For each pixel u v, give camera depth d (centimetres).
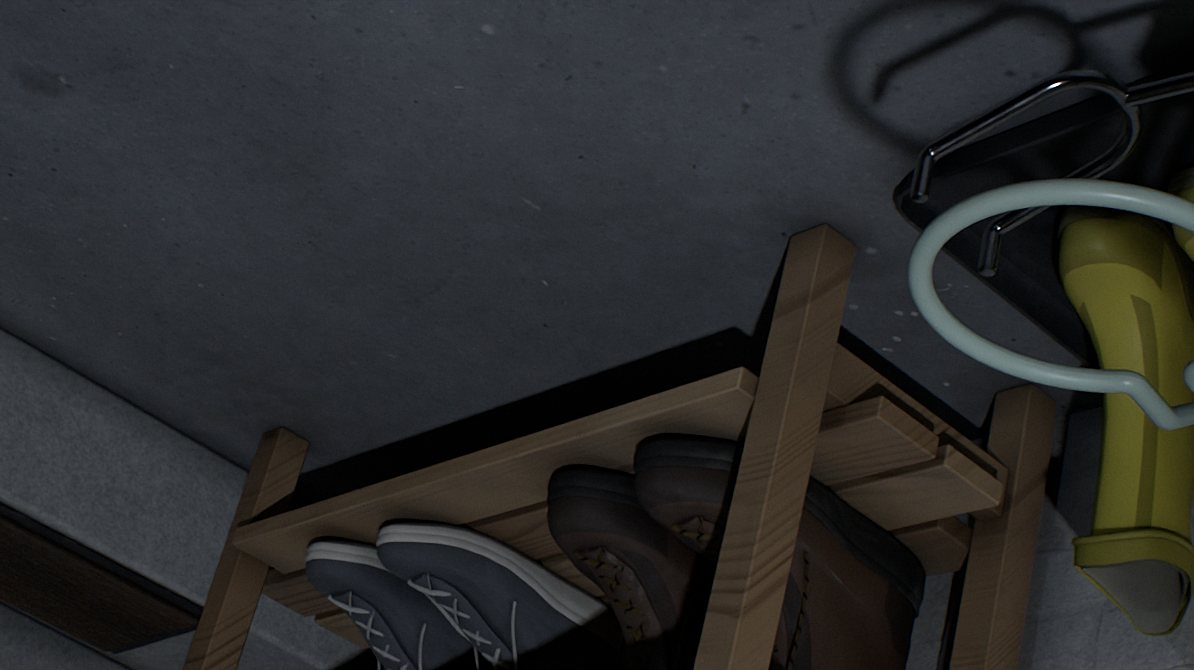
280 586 229.7
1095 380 91.8
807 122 160.8
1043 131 150.6
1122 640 169.8
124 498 232.7
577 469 183.4
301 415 227.6
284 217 193.4
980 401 188.4
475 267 192.0
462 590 203.8
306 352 214.9
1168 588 158.4
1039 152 155.0
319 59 170.8
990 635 173.2
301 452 231.5
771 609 158.4
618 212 178.3
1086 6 141.5
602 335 196.4
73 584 238.1
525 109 169.2
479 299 196.7
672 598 186.7
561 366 203.4
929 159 116.3
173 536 235.4
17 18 177.2
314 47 169.6
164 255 205.5
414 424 222.3
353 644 246.7
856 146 161.7
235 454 240.7
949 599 187.3
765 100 159.9
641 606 186.6
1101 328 158.4
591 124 168.6
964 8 145.1
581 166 173.9
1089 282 156.7
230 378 224.5
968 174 159.6
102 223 203.3
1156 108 147.2
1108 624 171.7
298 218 192.9
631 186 174.5
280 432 230.6
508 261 189.7
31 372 229.1
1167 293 156.9
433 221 187.3
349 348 211.7
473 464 192.9
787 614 175.7
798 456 163.5
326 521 211.4
